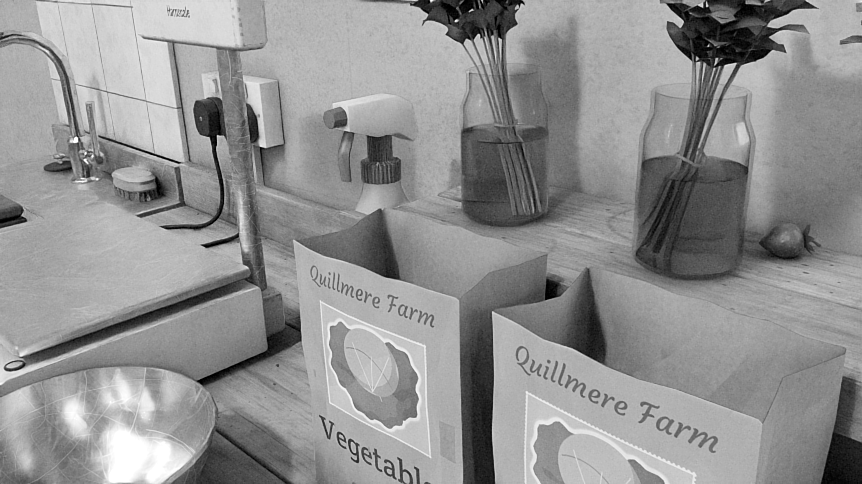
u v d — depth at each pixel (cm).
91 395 63.0
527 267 48.6
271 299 79.4
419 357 47.1
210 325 73.2
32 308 68.4
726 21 42.0
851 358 43.0
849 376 39.0
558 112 73.5
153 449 61.9
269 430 67.3
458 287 56.0
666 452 35.5
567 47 70.8
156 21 76.9
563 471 40.8
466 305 44.6
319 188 104.4
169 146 129.4
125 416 63.1
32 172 149.0
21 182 142.8
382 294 47.6
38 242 83.9
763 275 53.5
